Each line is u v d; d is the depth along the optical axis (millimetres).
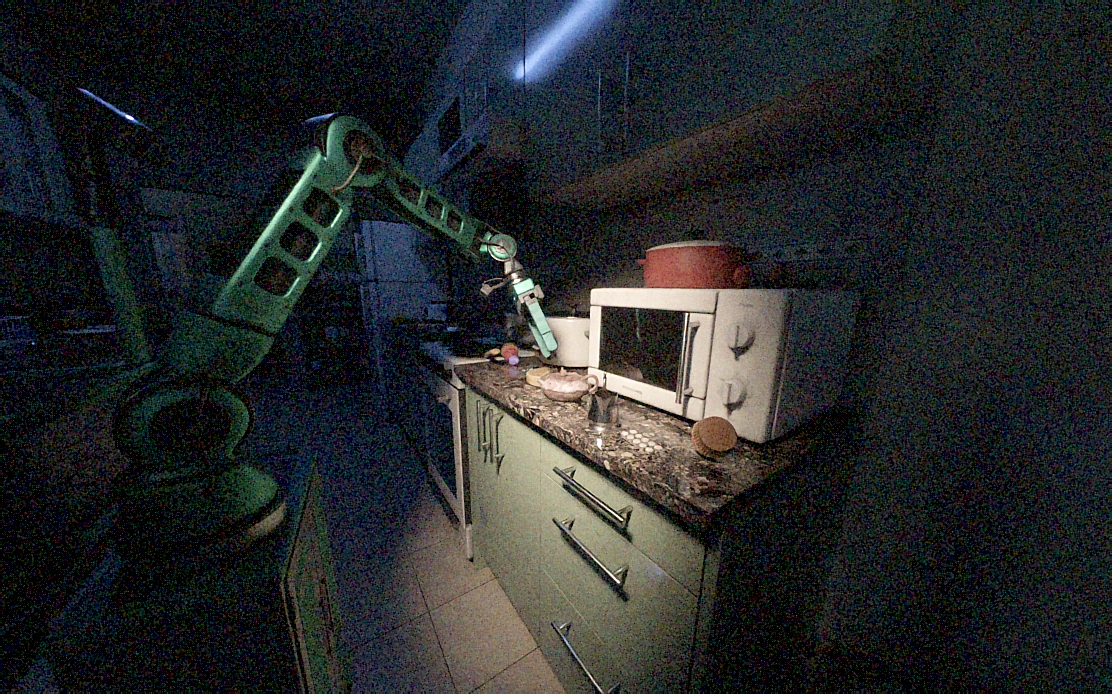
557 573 834
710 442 520
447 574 1395
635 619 615
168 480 423
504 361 1272
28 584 438
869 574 800
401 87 3060
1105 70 500
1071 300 544
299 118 3649
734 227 952
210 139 3347
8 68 2139
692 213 1051
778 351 535
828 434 653
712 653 508
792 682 842
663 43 719
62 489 420
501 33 1243
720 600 487
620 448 584
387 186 609
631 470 522
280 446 2489
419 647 1110
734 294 575
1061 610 586
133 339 621
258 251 466
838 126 660
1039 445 585
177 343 423
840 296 638
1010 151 575
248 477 477
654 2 725
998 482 626
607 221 1353
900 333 710
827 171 770
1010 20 561
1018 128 566
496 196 1742
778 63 555
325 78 2942
